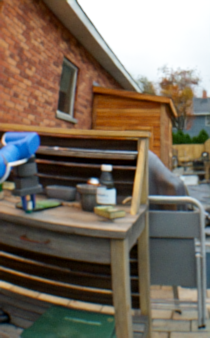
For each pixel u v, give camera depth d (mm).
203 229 1256
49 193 1147
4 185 2638
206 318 1222
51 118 4068
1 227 758
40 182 1288
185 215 1279
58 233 768
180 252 1255
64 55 4732
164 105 6048
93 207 988
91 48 5786
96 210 952
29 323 711
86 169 1326
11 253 1107
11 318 702
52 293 1028
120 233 754
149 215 1288
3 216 752
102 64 6804
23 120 3265
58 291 1037
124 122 5920
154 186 2108
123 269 717
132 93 6045
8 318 664
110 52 6294
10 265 1074
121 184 1299
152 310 1341
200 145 22696
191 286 1340
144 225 1171
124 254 743
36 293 1320
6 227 760
